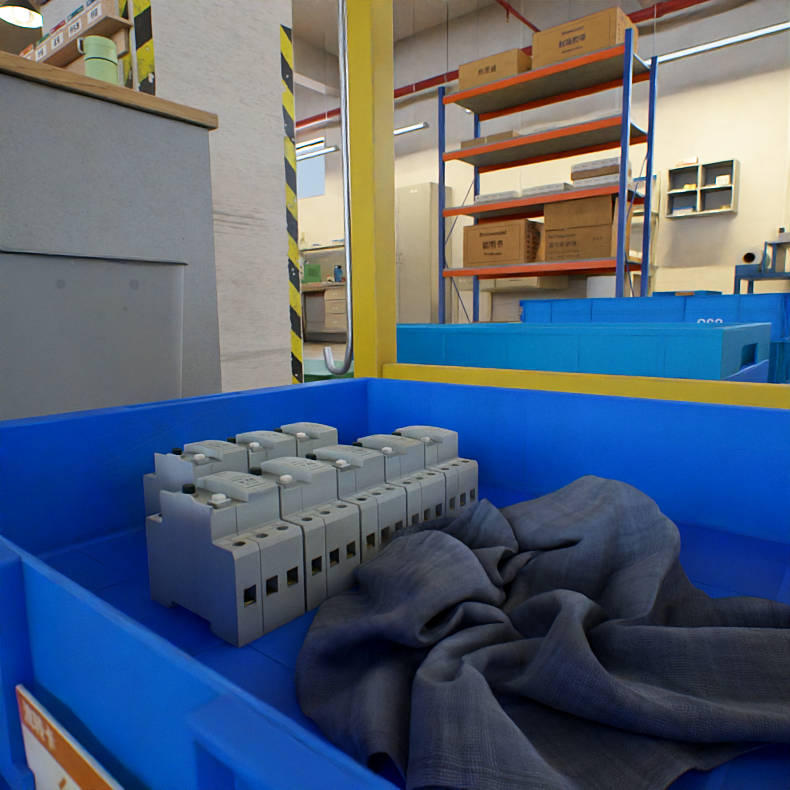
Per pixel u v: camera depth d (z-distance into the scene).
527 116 6.107
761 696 0.228
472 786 0.170
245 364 1.696
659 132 5.335
